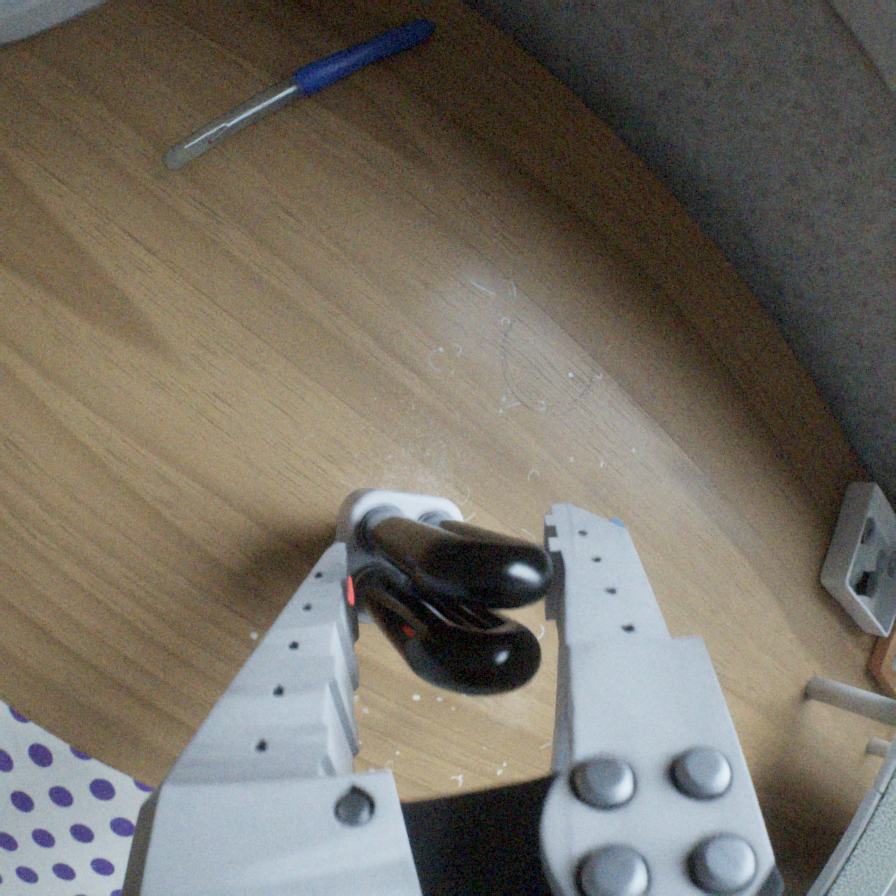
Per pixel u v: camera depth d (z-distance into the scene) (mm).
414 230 183
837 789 311
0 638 129
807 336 293
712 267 239
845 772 314
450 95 188
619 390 214
